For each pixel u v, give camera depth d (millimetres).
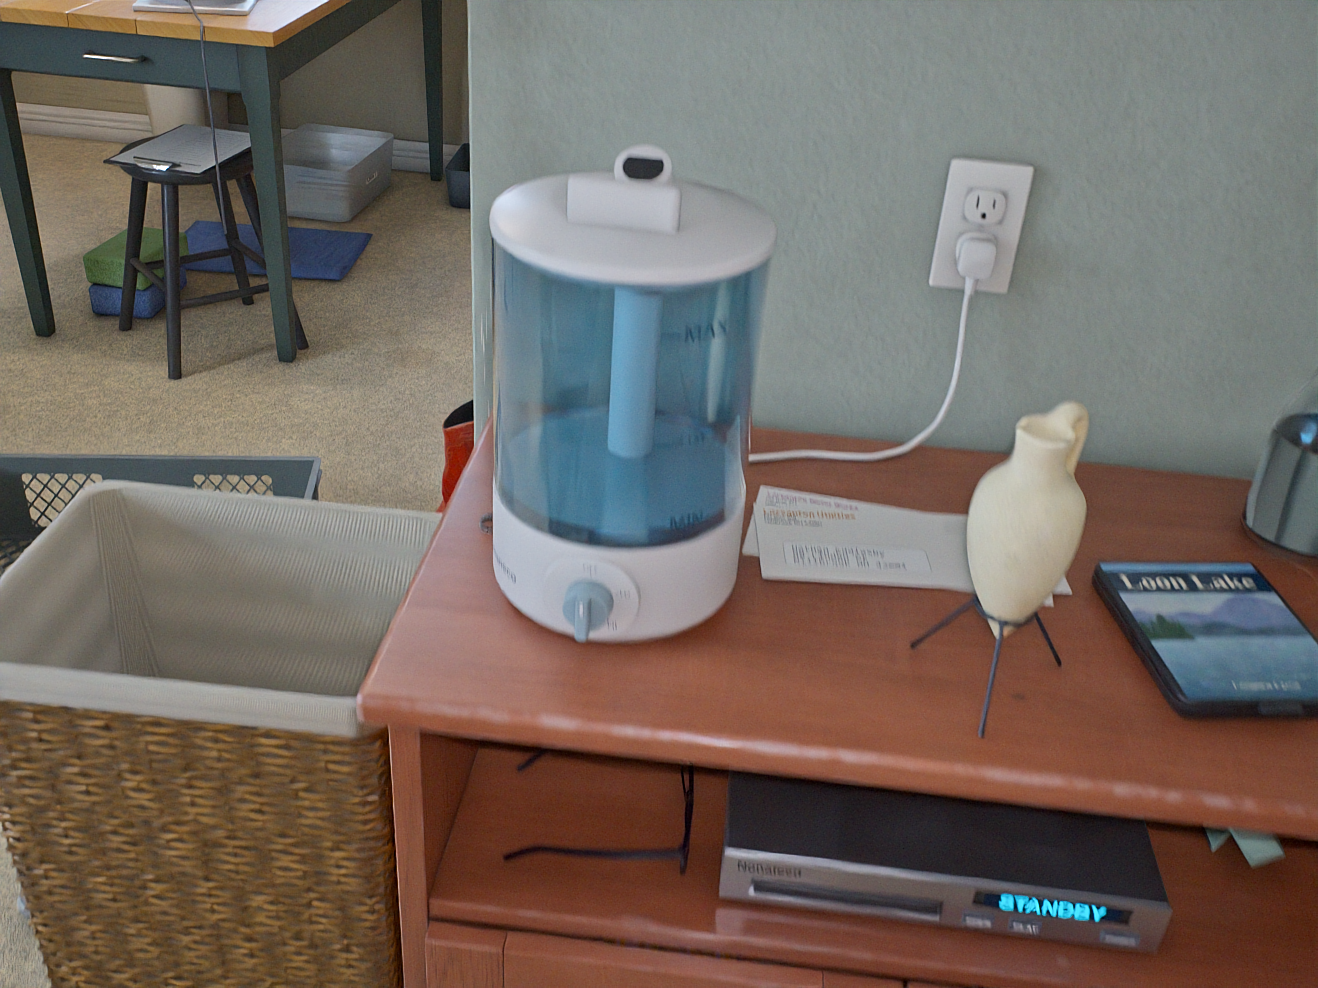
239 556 1477
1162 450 1204
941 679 894
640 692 862
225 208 3024
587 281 765
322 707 1156
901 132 1077
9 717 1205
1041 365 1172
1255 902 1019
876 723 850
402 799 911
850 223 1122
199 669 1568
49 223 3612
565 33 1063
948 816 1004
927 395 1199
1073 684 899
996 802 1021
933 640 932
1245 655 914
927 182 1096
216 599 1511
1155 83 1037
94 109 4237
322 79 4108
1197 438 1194
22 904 1587
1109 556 1044
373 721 848
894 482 1124
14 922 1606
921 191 1101
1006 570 808
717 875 1006
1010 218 1100
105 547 1465
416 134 4169
